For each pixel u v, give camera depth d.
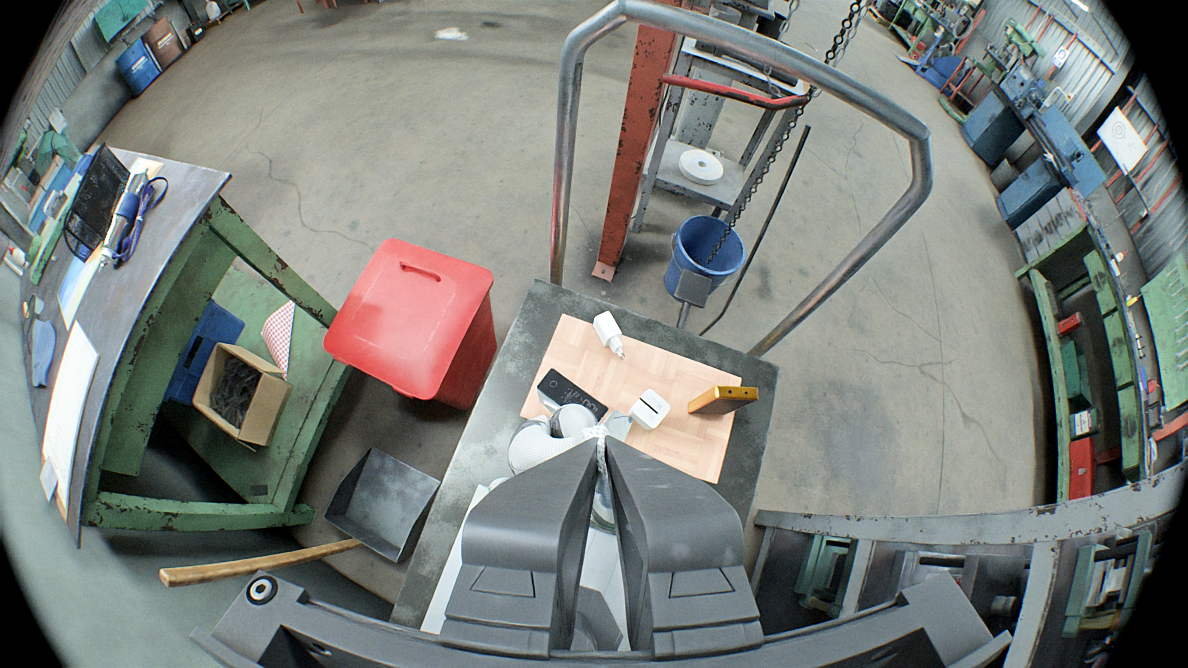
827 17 3.167
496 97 1.689
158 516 0.354
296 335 0.953
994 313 1.448
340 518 0.884
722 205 1.105
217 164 1.490
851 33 3.049
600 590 0.483
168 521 0.378
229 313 0.874
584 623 0.425
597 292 1.274
